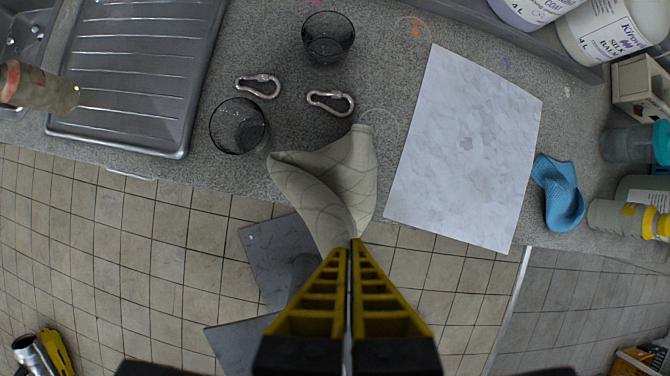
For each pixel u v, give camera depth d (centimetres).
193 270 135.5
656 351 147.9
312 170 31.9
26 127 42.4
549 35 45.6
